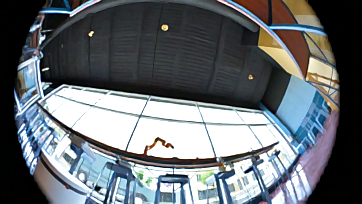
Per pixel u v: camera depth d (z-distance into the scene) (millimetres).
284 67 2120
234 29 2696
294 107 1928
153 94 3347
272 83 3482
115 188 719
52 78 2858
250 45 2419
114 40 2839
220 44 3076
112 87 3308
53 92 1887
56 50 1983
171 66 3558
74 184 81
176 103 3453
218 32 2836
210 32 2889
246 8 310
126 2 1566
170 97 3358
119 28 2588
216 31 2843
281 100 2815
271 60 2570
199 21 2683
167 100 3385
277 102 3089
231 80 3817
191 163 1080
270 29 330
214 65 3504
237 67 3549
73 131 894
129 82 3797
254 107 4002
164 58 3361
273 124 2825
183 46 3155
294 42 310
